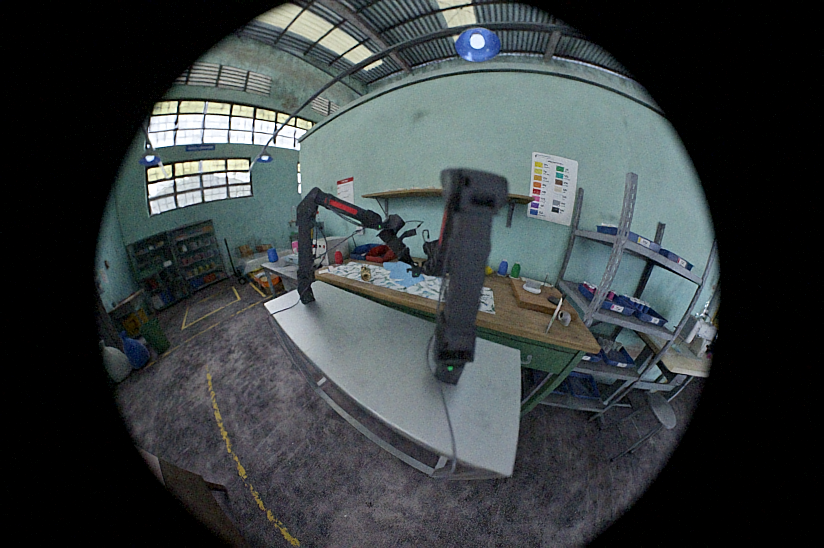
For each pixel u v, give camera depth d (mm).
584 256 635
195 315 1462
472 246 201
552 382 457
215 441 353
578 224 592
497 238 892
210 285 2673
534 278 864
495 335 517
